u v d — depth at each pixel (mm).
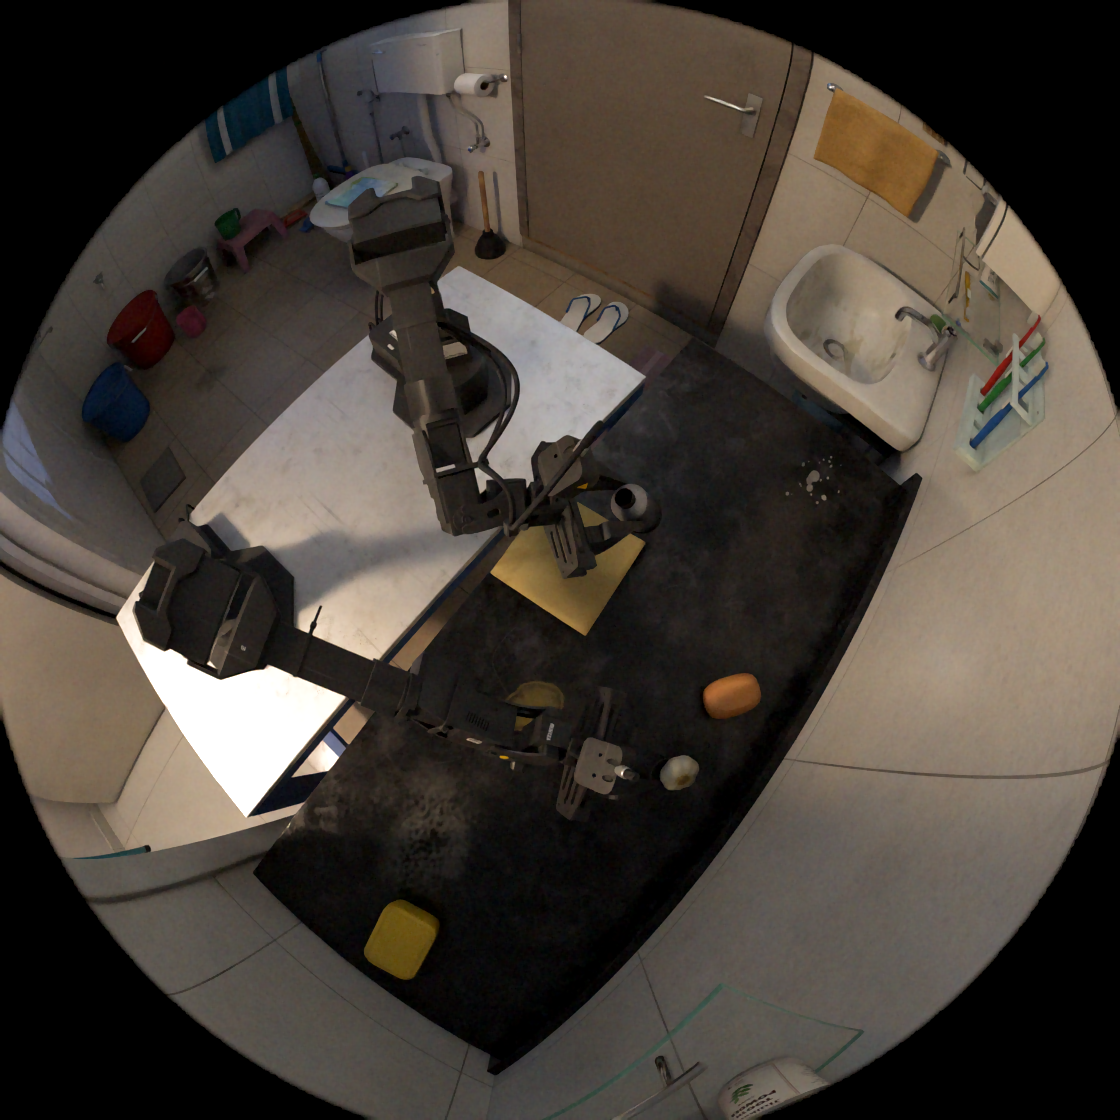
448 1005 514
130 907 285
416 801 599
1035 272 330
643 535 699
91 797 1096
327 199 1474
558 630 662
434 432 465
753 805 554
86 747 1028
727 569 687
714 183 1150
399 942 507
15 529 574
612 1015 411
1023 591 299
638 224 1467
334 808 592
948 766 282
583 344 871
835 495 722
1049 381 352
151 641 337
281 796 725
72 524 866
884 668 479
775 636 662
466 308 896
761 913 367
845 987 206
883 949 207
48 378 1196
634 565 687
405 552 760
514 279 1875
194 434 1682
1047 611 254
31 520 628
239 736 675
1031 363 402
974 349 681
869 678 499
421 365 450
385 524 772
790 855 402
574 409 831
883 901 246
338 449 809
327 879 563
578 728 568
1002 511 391
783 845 426
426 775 609
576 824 595
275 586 733
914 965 169
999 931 118
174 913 352
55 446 1005
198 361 1793
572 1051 391
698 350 792
